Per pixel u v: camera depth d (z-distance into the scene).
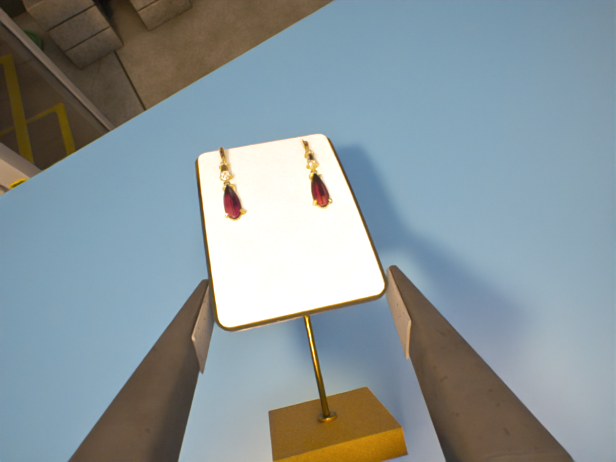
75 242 0.380
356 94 0.388
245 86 0.414
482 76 0.373
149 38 1.791
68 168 0.413
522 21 0.388
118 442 0.114
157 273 0.355
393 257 0.327
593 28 0.373
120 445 0.113
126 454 0.111
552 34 0.377
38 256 0.381
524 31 0.383
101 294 0.356
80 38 1.684
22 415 0.329
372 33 0.412
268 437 0.294
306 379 0.304
